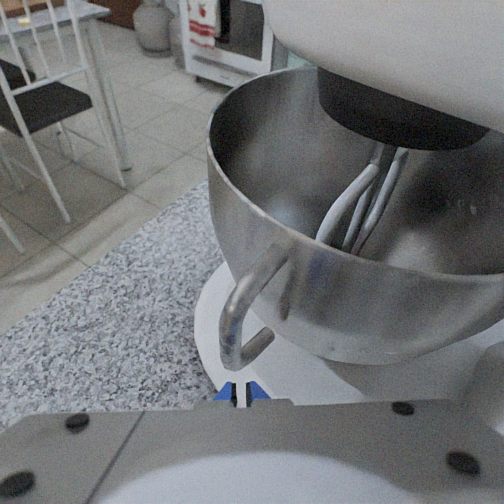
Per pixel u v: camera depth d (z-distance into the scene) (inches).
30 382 10.74
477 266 9.41
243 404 9.57
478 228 9.73
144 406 10.46
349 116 5.95
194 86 105.40
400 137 5.69
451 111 4.55
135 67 113.23
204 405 4.52
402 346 6.30
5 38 44.17
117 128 67.45
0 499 2.51
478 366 10.23
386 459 2.93
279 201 12.21
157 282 13.60
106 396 10.59
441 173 10.69
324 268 5.27
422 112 5.24
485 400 8.62
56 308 12.56
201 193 17.41
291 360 10.22
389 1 4.04
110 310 12.63
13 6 48.98
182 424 3.62
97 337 11.89
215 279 12.31
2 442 3.30
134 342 11.84
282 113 10.49
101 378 10.95
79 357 11.37
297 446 2.15
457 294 5.01
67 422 3.56
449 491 2.52
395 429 3.44
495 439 3.22
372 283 5.10
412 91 4.60
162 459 2.17
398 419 3.65
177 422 3.67
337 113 6.17
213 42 88.33
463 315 5.50
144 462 2.26
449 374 10.15
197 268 14.17
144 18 110.15
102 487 2.62
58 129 82.85
